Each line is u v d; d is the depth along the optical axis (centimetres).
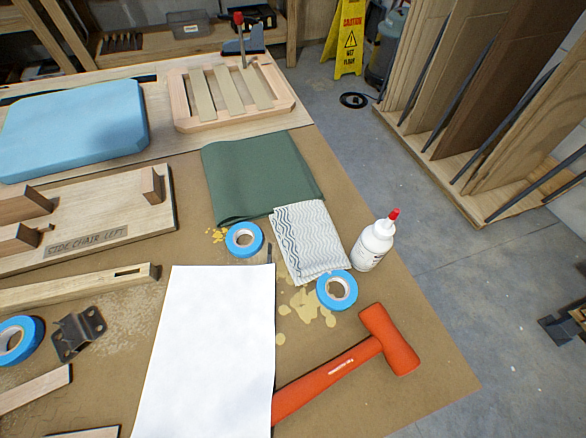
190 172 63.1
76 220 52.7
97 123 68.6
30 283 47.3
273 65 92.7
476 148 173.5
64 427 35.8
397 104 194.3
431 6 146.7
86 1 212.2
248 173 61.8
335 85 230.1
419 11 147.4
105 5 218.0
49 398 37.7
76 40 178.0
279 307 45.2
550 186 148.1
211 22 234.1
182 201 58.1
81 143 64.2
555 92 101.5
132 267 45.3
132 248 51.5
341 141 188.0
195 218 55.6
